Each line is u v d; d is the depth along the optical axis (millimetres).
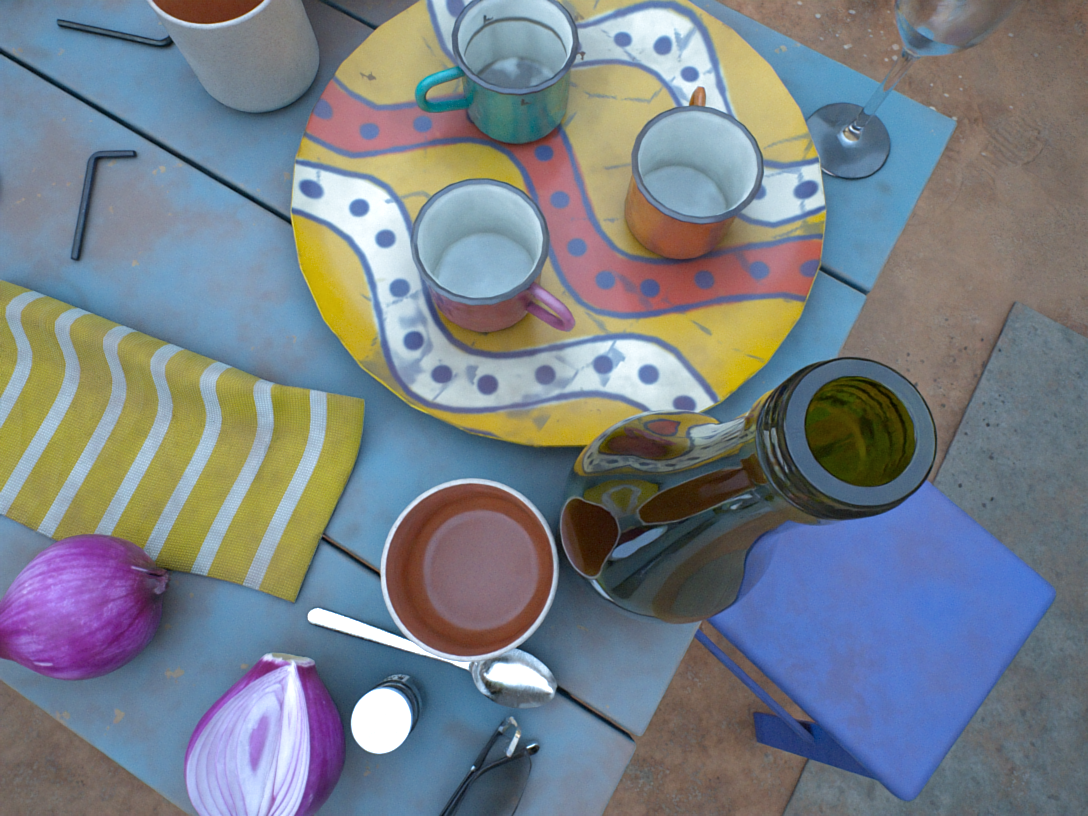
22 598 323
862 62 1369
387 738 319
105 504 389
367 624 376
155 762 359
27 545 385
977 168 1314
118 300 423
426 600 381
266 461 397
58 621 320
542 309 402
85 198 436
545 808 359
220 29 383
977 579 680
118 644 336
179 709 366
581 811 359
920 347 1218
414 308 424
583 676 375
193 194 443
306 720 316
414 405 390
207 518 387
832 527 690
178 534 386
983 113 1346
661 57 476
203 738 310
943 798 1028
